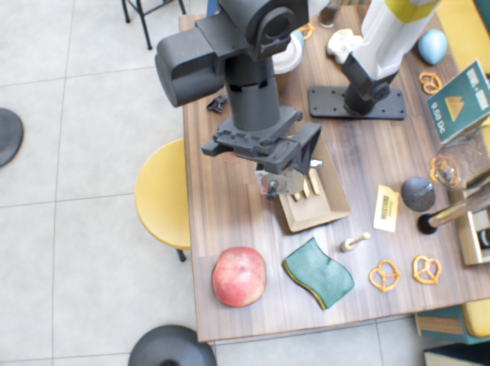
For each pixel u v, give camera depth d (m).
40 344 1.223
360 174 0.664
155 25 1.673
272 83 0.384
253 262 0.537
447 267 0.614
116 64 1.598
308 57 0.743
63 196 1.398
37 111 1.515
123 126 1.500
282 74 0.625
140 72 1.586
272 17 0.283
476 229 0.631
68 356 1.215
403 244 0.625
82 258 1.325
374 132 0.693
